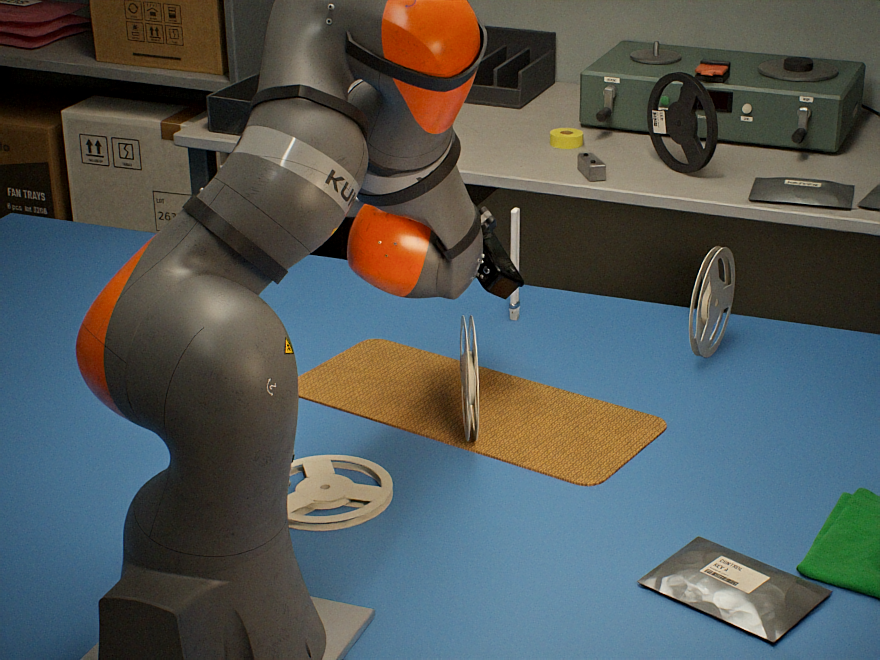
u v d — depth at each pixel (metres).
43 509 2.055
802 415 2.327
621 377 2.437
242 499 1.590
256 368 1.538
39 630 1.811
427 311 2.664
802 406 2.354
